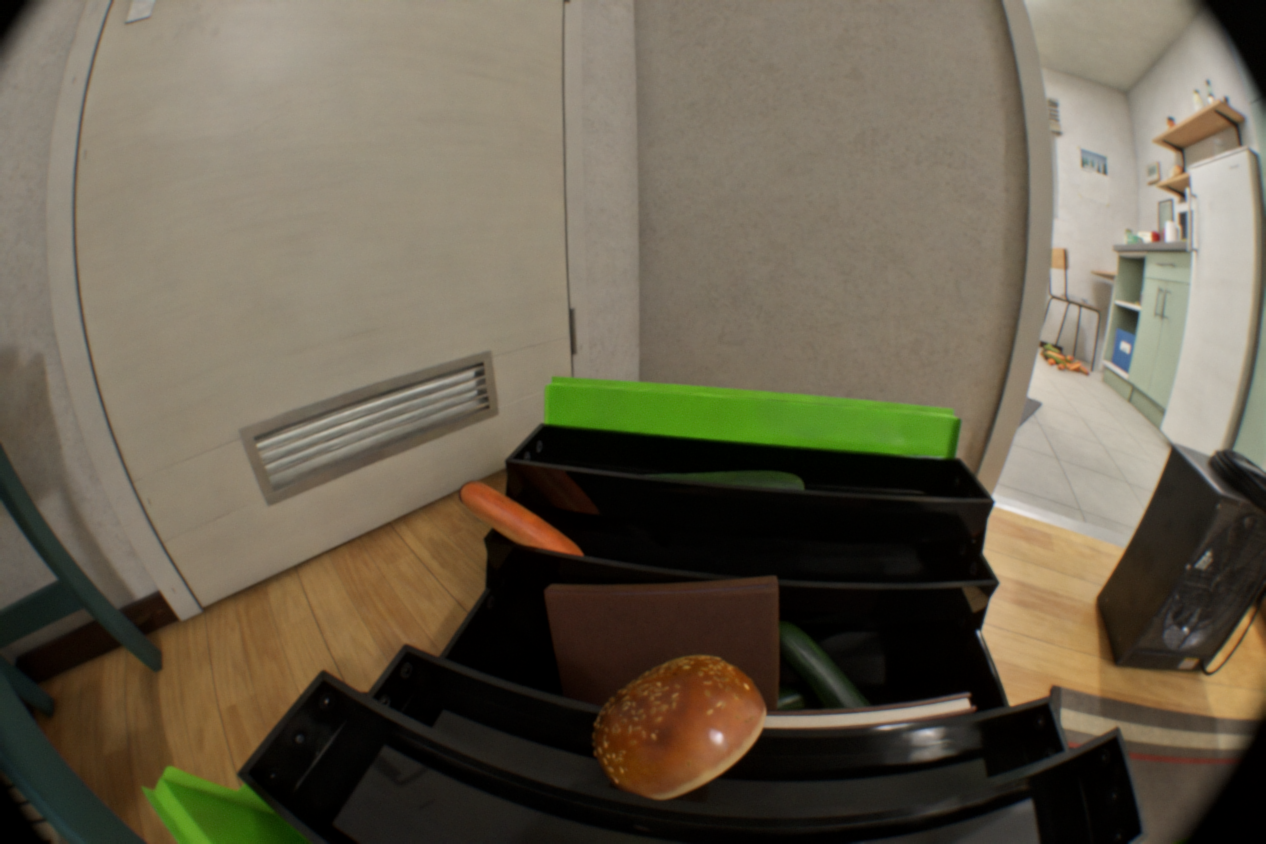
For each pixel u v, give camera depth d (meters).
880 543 0.393
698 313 0.942
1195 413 0.448
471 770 0.179
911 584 0.299
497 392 0.765
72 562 0.155
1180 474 0.178
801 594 0.324
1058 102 1.280
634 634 0.339
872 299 0.672
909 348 0.649
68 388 0.195
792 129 0.649
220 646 0.340
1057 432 0.868
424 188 0.546
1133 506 0.460
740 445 0.462
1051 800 0.070
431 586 0.525
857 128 0.567
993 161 0.422
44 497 0.164
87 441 0.227
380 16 0.367
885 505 0.341
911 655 0.366
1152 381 0.821
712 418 0.488
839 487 0.450
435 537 0.627
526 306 0.765
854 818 0.124
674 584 0.344
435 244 0.592
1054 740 0.116
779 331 0.824
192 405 0.359
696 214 0.858
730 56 0.654
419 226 0.562
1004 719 0.165
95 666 0.181
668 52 0.734
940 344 0.605
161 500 0.330
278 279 0.422
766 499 0.370
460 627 0.347
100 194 0.173
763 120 0.678
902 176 0.550
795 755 0.217
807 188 0.679
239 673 0.315
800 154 0.661
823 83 0.567
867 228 0.632
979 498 0.339
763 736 0.211
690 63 0.716
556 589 0.363
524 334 0.779
